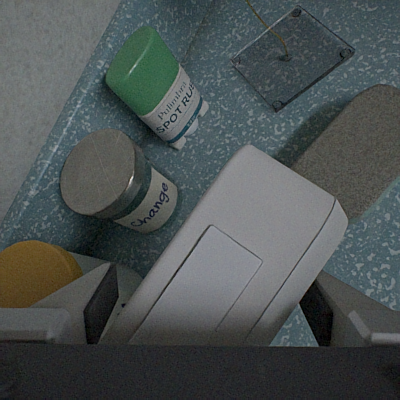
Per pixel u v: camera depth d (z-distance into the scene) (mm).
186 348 68
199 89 377
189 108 332
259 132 329
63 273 234
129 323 107
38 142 314
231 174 109
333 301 98
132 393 58
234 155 112
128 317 107
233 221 107
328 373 62
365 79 302
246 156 112
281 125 322
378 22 313
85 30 317
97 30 327
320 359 65
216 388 59
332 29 331
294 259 102
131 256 346
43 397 57
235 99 353
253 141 329
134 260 343
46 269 242
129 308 108
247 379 60
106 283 117
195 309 102
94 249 369
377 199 244
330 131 267
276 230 104
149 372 62
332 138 265
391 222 259
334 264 266
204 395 57
